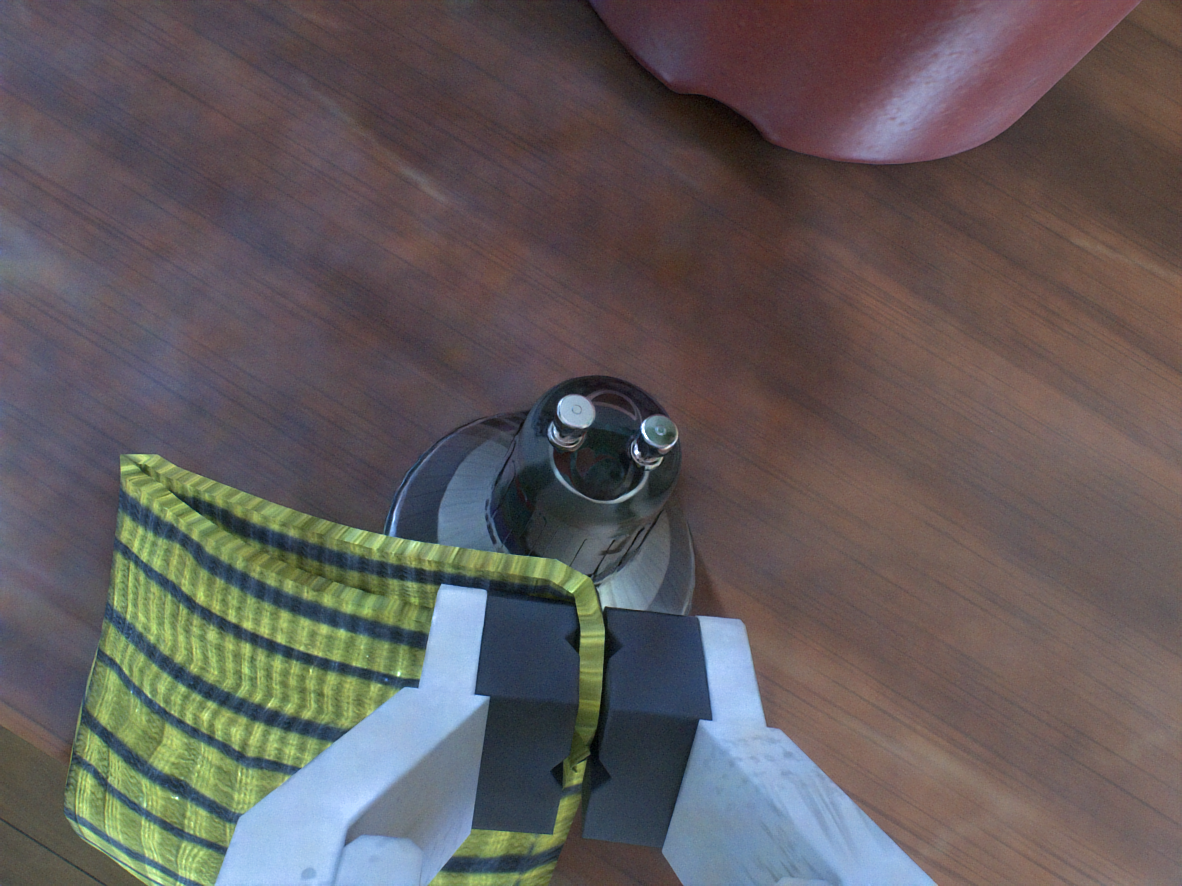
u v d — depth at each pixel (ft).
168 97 0.621
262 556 0.378
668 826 0.334
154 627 0.405
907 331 0.671
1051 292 0.713
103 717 0.436
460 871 0.419
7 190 0.573
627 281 0.639
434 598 0.371
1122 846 0.557
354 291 0.594
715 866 0.311
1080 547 0.631
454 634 0.325
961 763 0.557
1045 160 0.766
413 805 0.283
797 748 0.304
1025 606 0.605
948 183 0.735
